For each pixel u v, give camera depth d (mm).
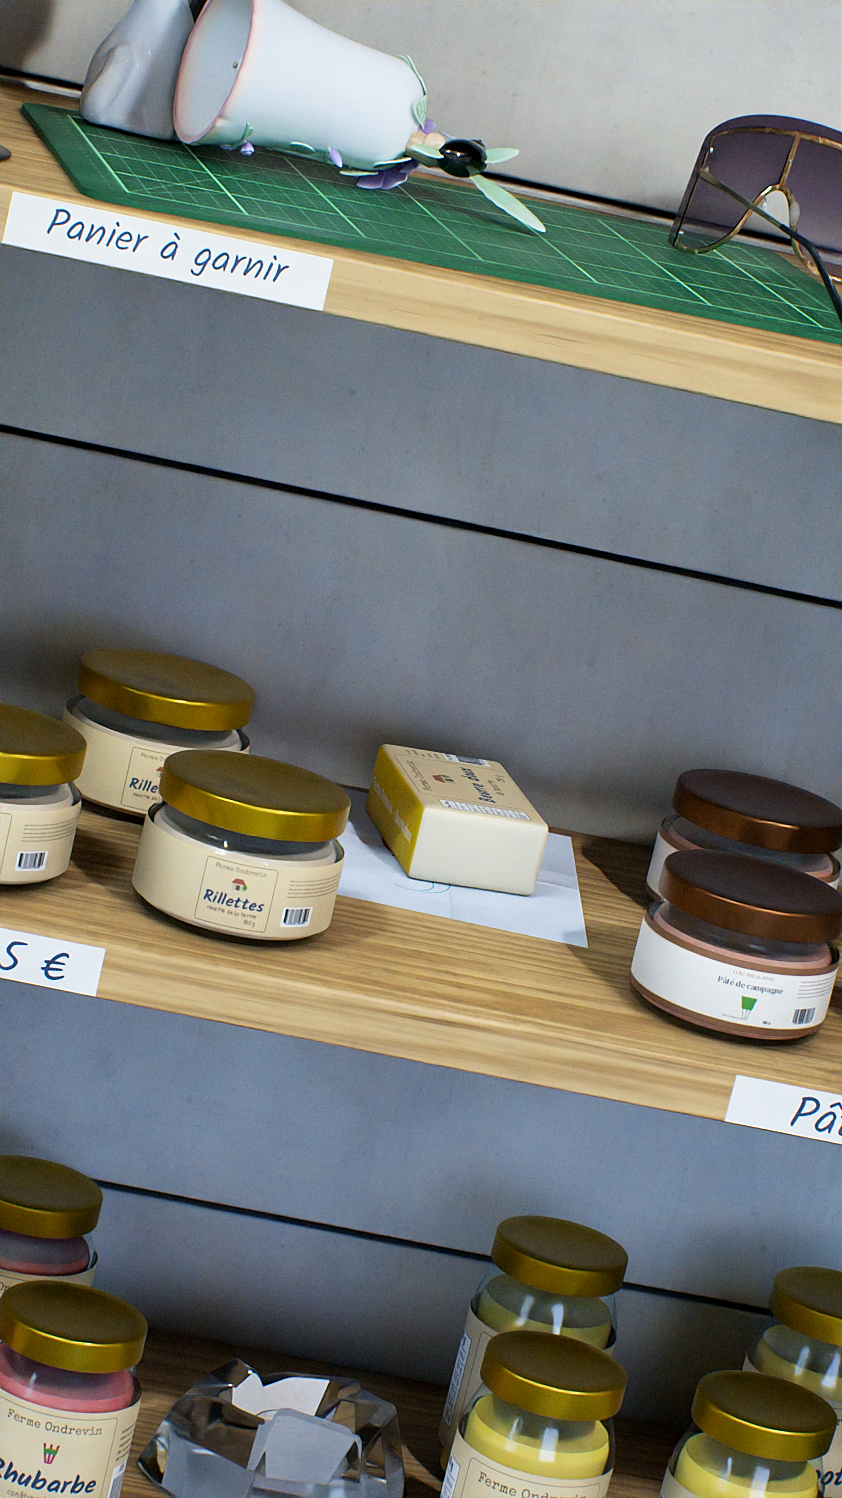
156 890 1834
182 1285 2189
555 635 2108
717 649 2114
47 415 2068
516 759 2124
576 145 2045
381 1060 2162
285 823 1817
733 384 1744
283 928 1830
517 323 1733
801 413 1748
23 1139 2165
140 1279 2187
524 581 2100
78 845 1919
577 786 2129
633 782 2130
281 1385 2046
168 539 2087
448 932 1918
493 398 2076
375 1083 2165
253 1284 2191
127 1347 1896
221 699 1969
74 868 1884
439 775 2027
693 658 2114
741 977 1841
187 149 1907
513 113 2040
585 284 1778
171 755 1859
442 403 2076
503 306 1731
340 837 2023
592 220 1983
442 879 1983
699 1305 2206
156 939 1815
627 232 1970
